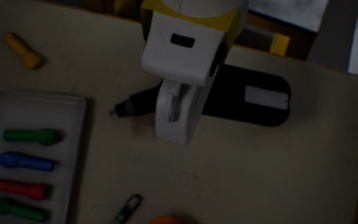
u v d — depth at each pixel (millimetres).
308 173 829
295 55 991
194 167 832
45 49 887
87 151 840
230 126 850
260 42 1156
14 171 830
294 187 823
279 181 826
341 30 1478
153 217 812
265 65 877
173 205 817
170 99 601
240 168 831
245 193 821
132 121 853
